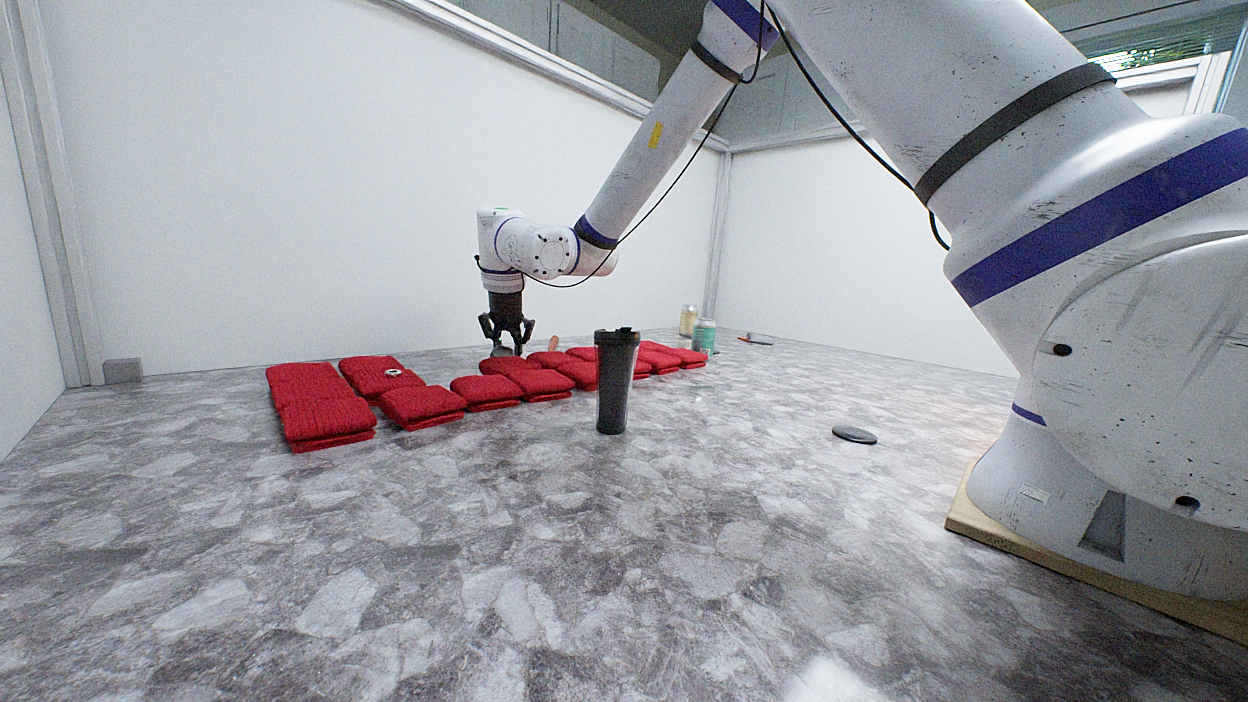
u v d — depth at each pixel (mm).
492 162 1118
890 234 1438
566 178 1293
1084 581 374
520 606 307
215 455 491
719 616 311
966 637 307
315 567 331
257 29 762
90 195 667
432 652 267
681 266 1789
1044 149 270
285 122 813
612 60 1959
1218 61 935
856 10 338
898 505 484
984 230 291
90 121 653
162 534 356
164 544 345
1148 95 1030
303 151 840
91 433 524
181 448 502
